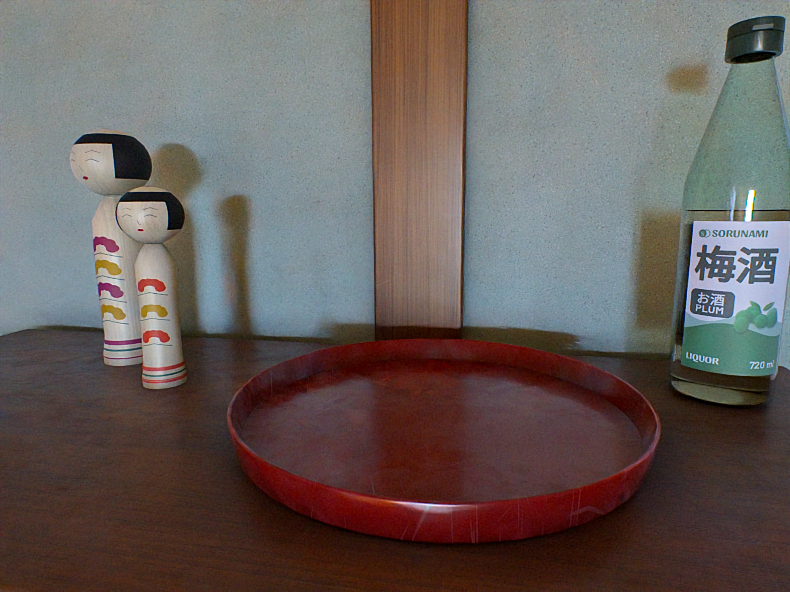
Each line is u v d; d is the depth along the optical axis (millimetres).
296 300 689
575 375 483
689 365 448
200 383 511
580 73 572
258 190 674
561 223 603
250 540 268
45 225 752
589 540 266
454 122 593
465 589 232
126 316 567
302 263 679
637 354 610
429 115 598
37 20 699
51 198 742
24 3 699
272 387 466
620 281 600
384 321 651
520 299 627
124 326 568
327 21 619
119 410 443
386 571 244
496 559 252
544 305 623
